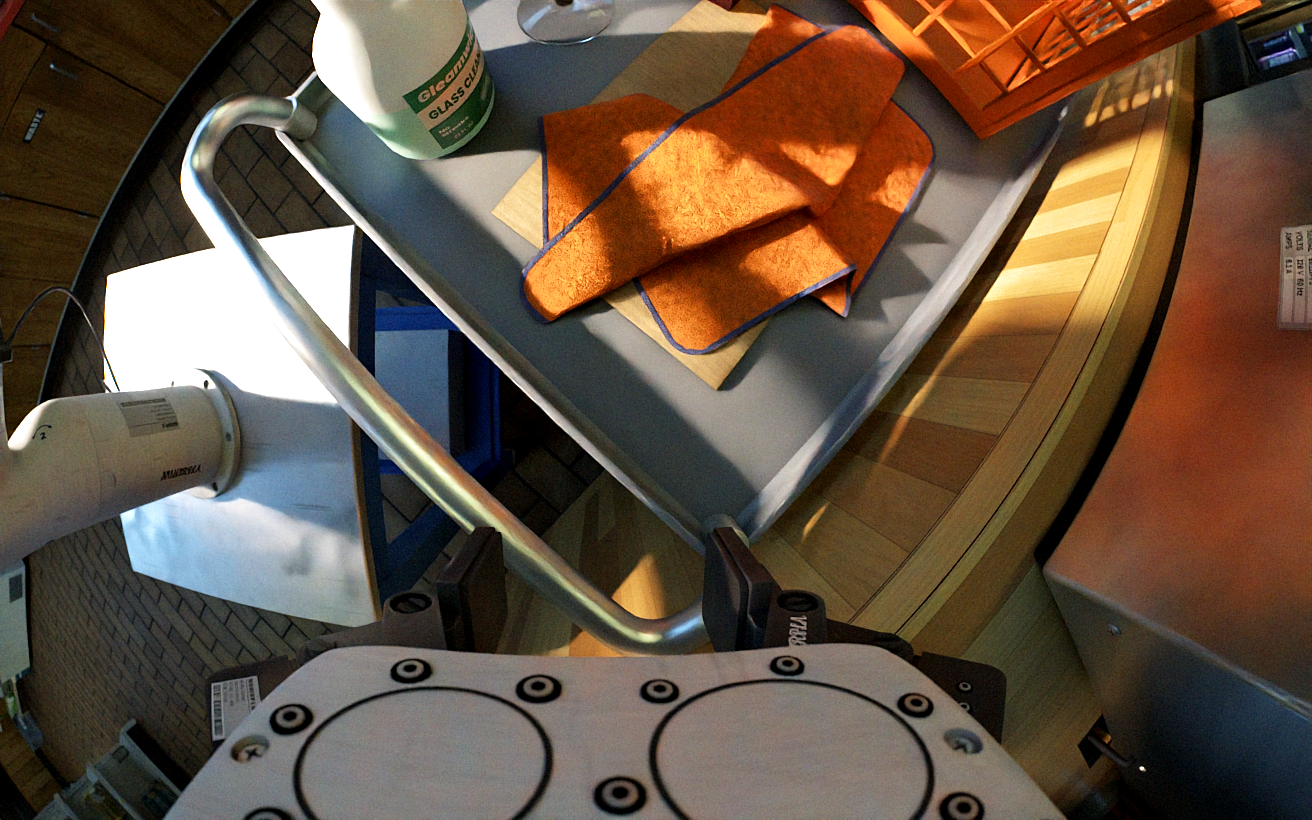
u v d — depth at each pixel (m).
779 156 0.271
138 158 0.890
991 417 0.209
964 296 0.315
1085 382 0.165
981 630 0.172
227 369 0.326
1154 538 0.106
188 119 0.947
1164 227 0.163
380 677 0.052
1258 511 0.062
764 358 0.294
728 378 0.294
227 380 0.327
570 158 0.267
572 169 0.268
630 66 0.267
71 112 0.481
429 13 0.157
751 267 0.277
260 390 0.331
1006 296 0.263
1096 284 0.183
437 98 0.203
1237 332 0.096
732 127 0.264
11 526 0.095
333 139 0.259
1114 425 0.163
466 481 0.207
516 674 0.058
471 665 0.059
